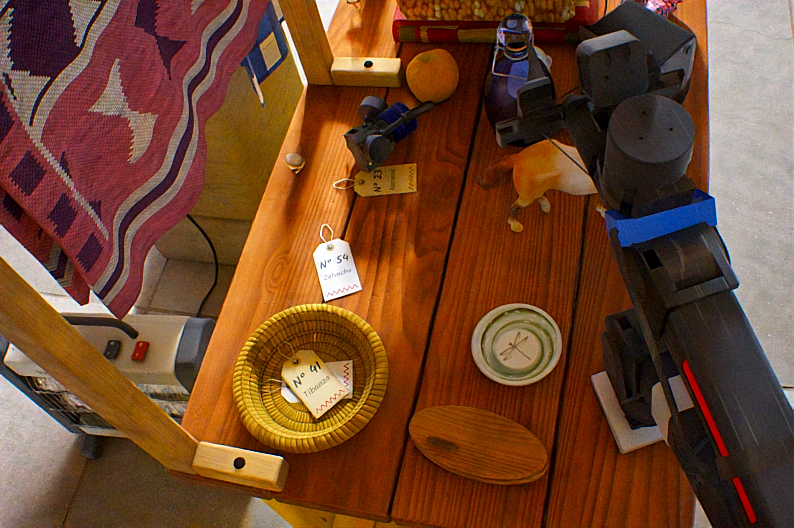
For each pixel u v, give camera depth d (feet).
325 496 2.642
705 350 1.729
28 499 4.694
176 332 3.857
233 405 2.879
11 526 4.615
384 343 2.907
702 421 1.781
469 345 2.844
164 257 5.495
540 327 2.788
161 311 5.266
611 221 1.922
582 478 2.524
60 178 1.827
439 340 2.875
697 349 1.734
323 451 2.728
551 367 2.662
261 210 3.333
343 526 3.934
